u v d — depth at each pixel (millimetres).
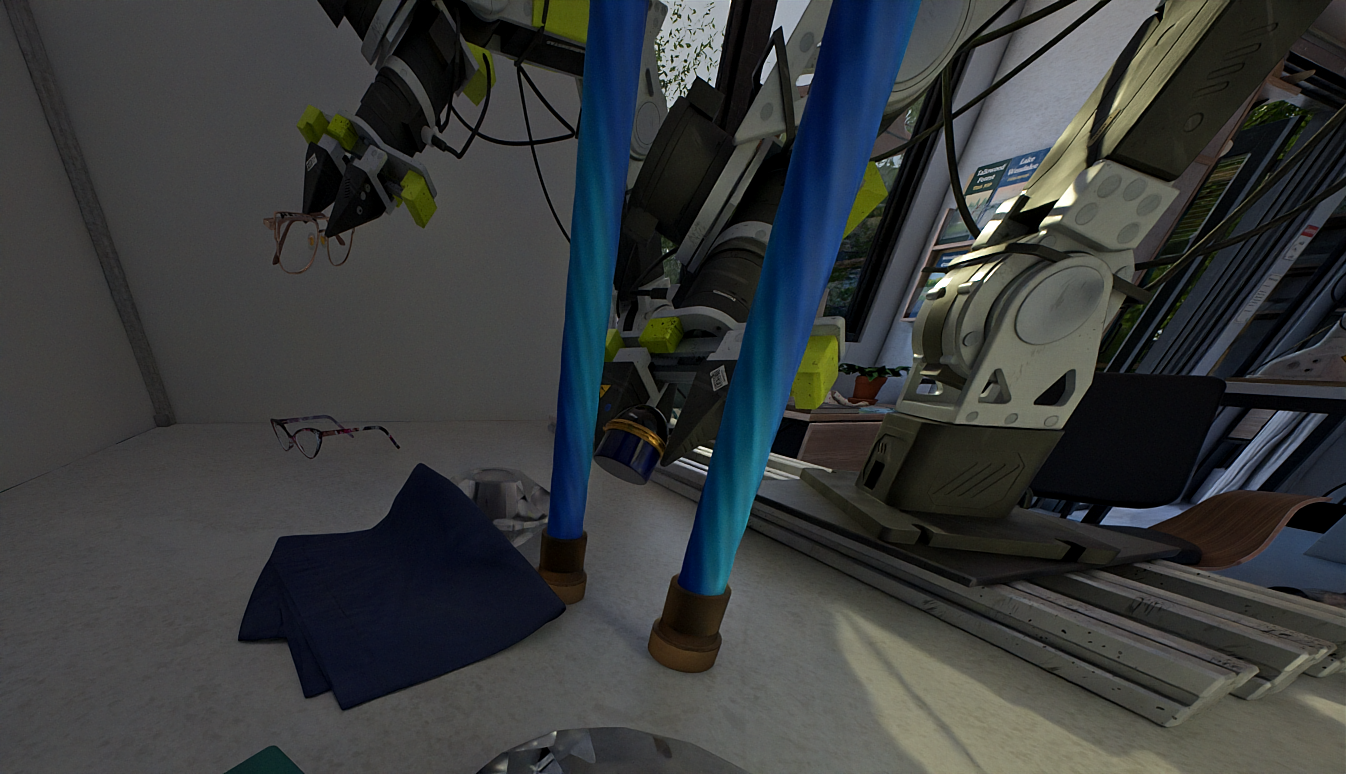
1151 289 244
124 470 514
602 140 169
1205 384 1314
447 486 296
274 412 828
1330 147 2178
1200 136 214
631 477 284
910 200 1704
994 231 279
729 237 271
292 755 170
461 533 283
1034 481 1520
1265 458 3014
